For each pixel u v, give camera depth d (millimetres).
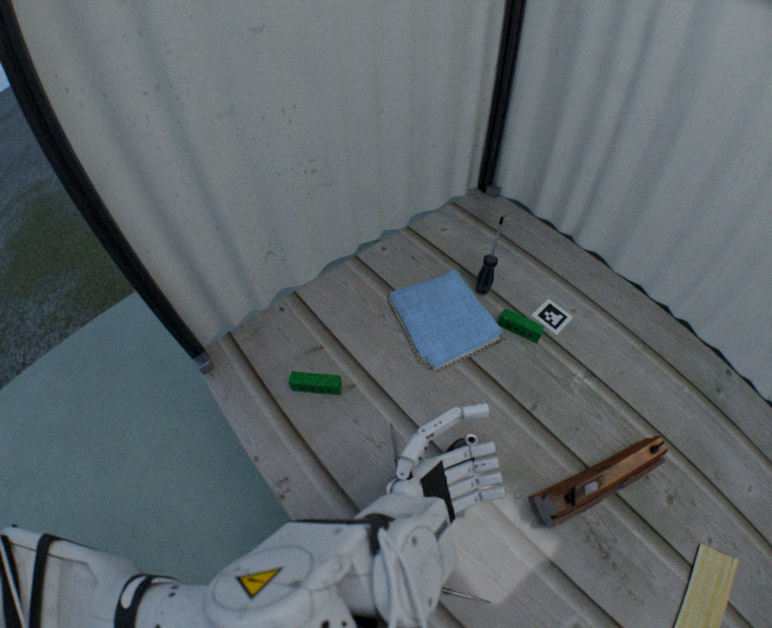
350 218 767
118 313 1638
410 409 628
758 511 454
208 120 439
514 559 475
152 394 1379
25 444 1190
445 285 773
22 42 189
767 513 446
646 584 424
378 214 825
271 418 618
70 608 180
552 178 830
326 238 776
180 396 1379
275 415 621
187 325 647
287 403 635
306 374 635
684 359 669
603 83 586
